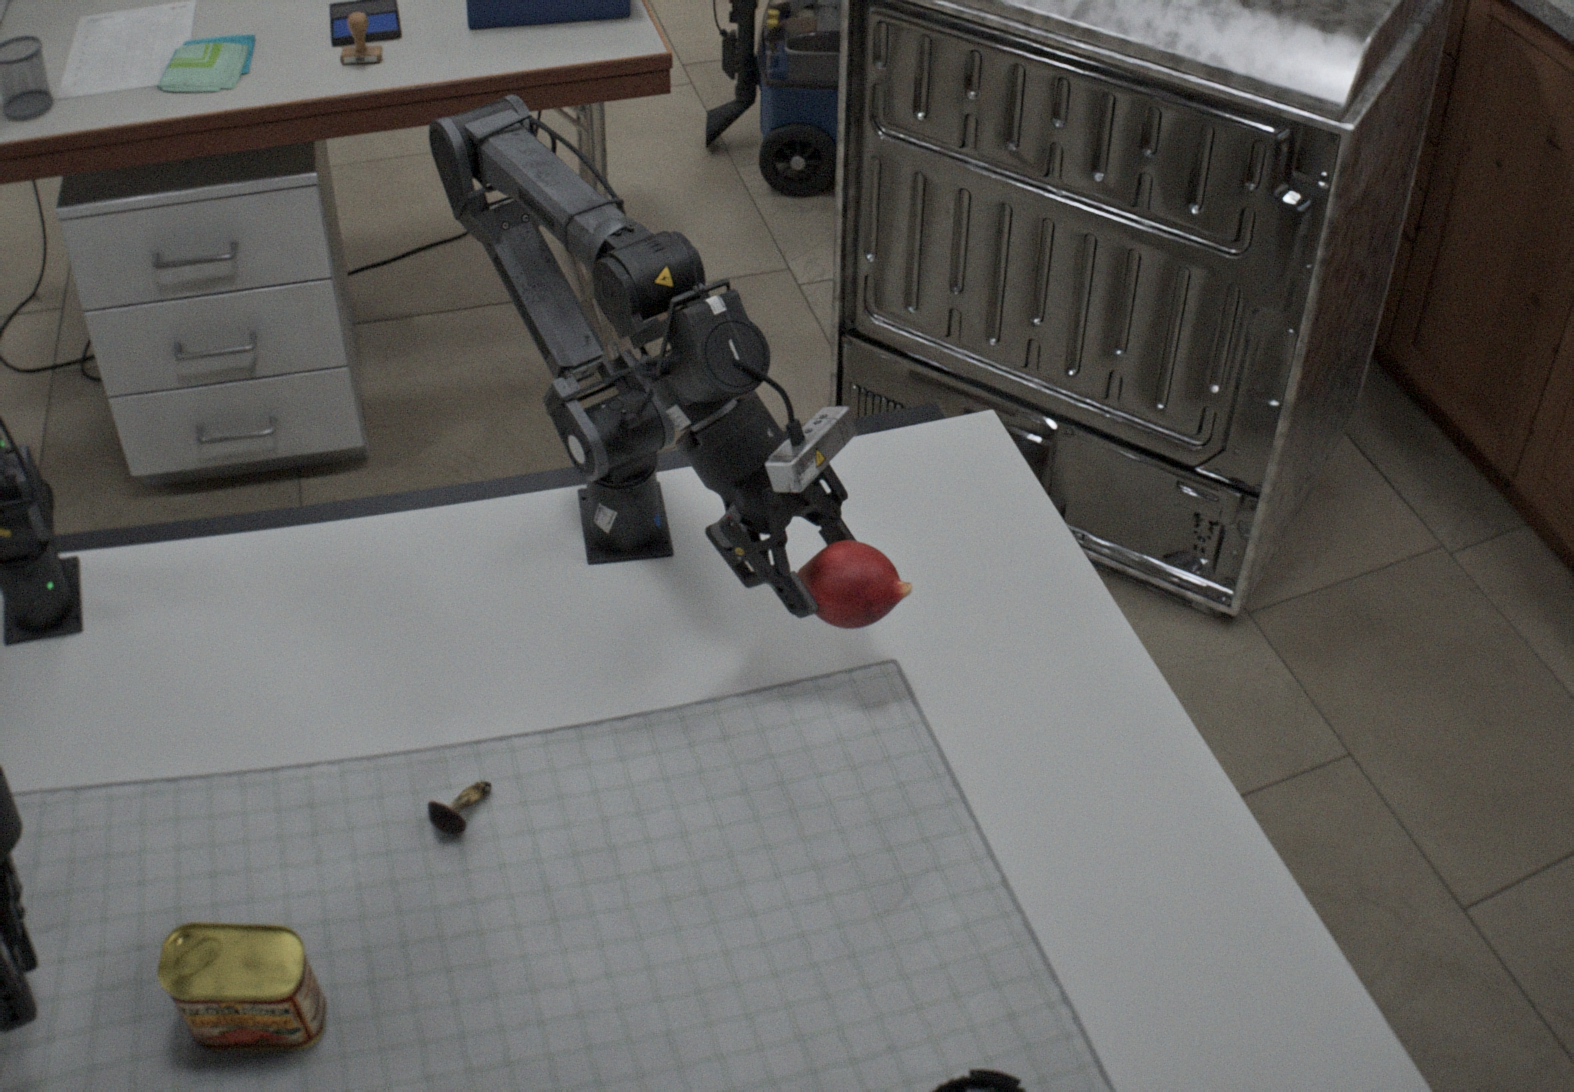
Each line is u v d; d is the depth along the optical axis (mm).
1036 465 2330
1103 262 2131
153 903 966
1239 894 1052
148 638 1201
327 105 2084
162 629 1214
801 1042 932
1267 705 2127
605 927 1007
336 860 1029
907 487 1467
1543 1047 1581
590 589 1321
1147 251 2084
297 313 2260
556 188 1260
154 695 1146
